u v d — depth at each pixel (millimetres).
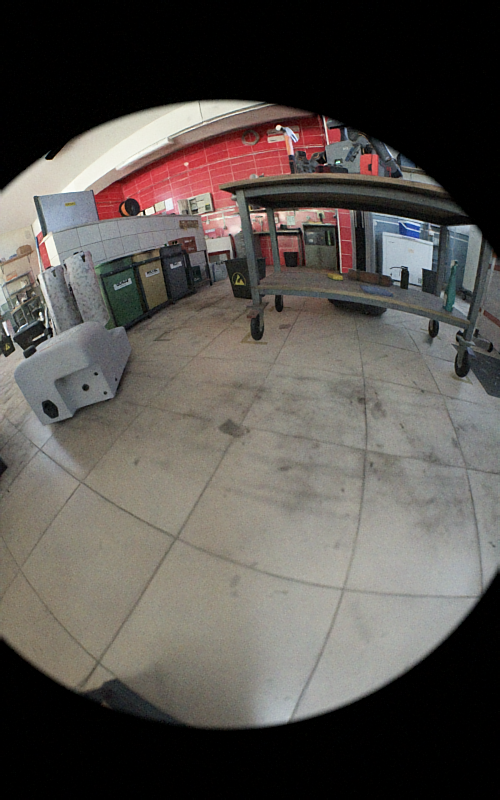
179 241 2156
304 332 1245
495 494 335
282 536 475
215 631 324
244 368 1026
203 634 320
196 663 267
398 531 400
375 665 190
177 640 310
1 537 490
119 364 1114
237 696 203
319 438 671
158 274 1920
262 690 208
